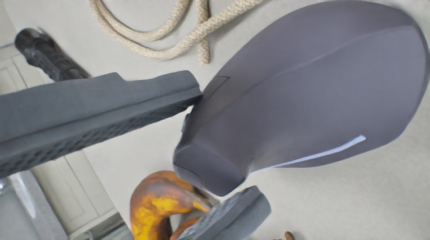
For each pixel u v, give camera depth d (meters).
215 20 0.176
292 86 0.127
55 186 1.378
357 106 0.130
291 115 0.132
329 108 0.133
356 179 0.162
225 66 0.141
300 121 0.135
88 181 1.434
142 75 0.269
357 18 0.116
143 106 0.106
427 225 0.142
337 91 0.128
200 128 0.103
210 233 0.100
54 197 1.353
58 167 1.414
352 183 0.164
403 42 0.111
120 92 0.100
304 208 0.195
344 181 0.167
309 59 0.119
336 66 0.121
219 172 0.118
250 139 0.121
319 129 0.139
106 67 0.312
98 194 1.429
